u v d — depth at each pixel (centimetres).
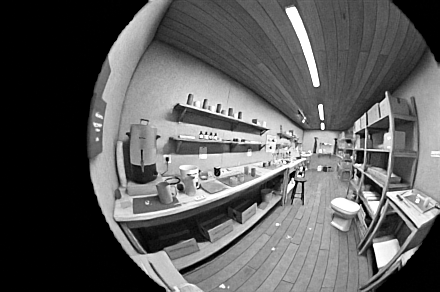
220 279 34.6
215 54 90.0
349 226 108.2
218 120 133.3
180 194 55.0
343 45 62.4
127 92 30.4
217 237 77.6
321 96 184.2
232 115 142.2
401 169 74.6
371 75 85.7
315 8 34.1
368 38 40.4
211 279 30.7
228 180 102.5
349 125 382.1
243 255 76.5
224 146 144.9
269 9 41.1
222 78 129.5
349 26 39.3
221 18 45.0
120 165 23.6
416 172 41.8
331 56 82.5
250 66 118.3
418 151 43.1
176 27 36.0
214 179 99.3
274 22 54.0
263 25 57.6
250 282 39.1
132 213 13.9
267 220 154.5
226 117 123.5
